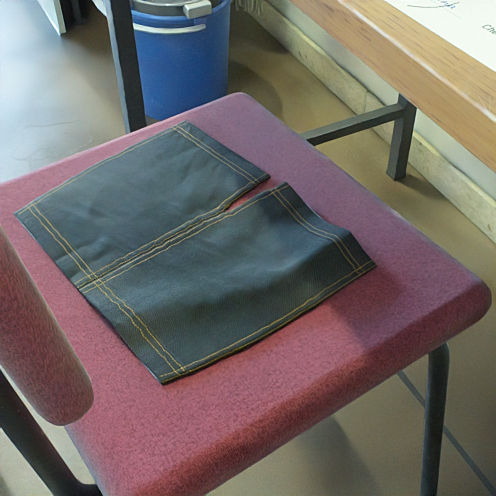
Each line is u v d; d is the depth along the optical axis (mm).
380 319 607
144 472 512
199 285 628
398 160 1412
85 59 1807
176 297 617
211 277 637
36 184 743
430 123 1391
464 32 356
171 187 729
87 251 667
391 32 358
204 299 614
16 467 1014
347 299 624
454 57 340
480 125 314
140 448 525
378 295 626
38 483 996
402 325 602
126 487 506
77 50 1839
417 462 1009
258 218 690
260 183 738
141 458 519
